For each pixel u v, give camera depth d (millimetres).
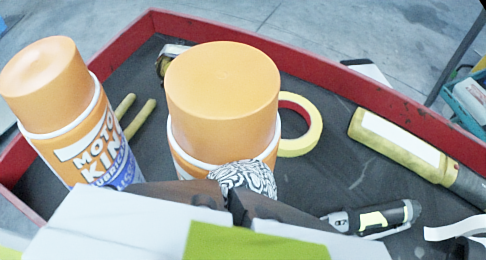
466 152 383
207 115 169
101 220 72
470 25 1707
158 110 497
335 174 419
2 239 73
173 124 201
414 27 1698
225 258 53
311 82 497
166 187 108
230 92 175
